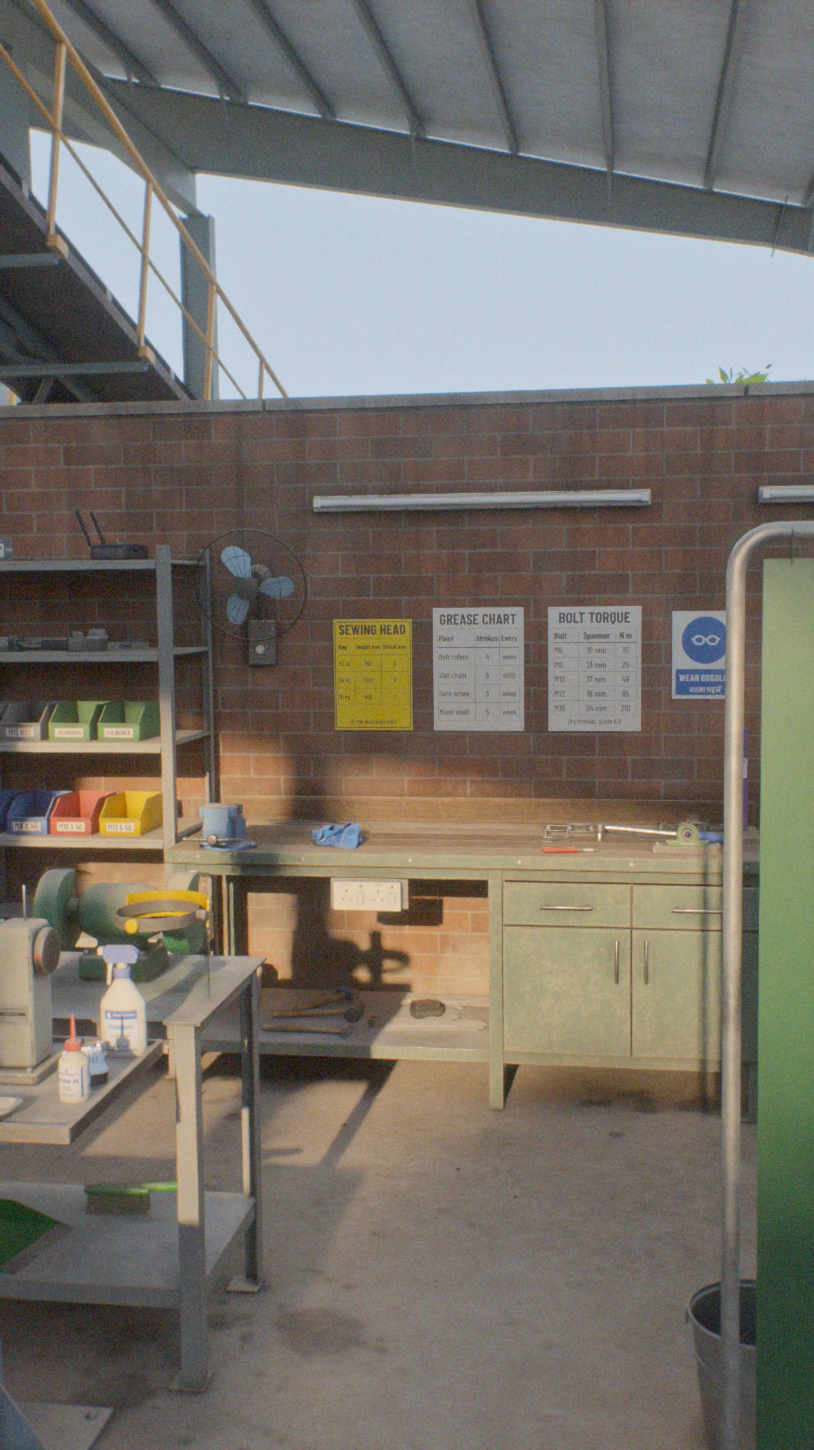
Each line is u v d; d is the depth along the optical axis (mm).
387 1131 4593
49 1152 4457
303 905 5531
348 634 5401
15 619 5597
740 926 2173
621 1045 4668
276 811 5468
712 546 5174
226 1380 3160
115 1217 3469
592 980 4662
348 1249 3775
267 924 5560
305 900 5528
